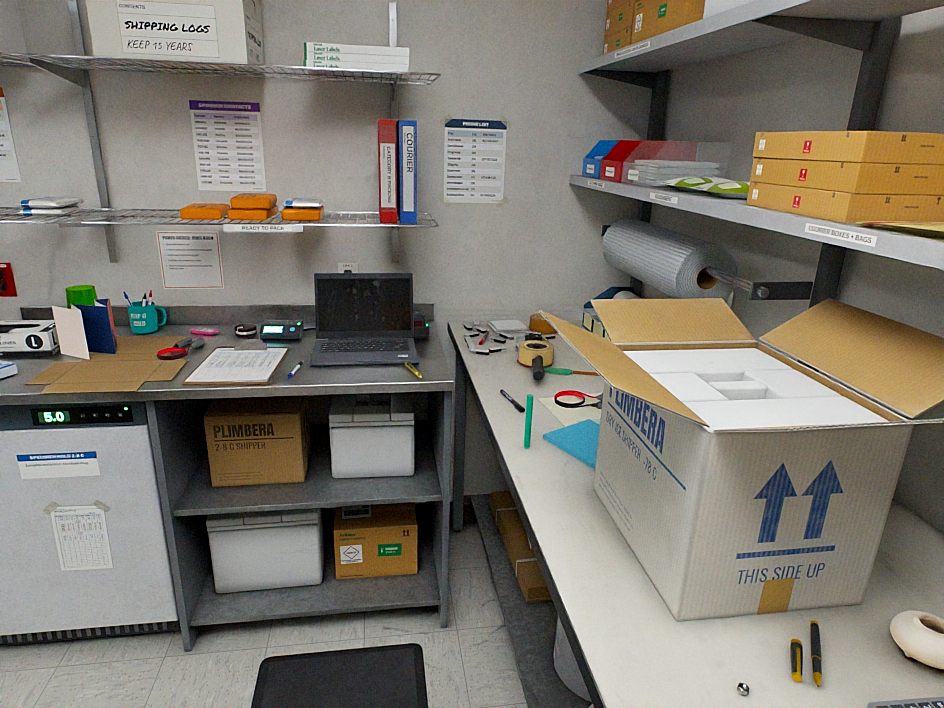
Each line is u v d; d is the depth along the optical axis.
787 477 0.825
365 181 2.123
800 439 0.808
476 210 2.214
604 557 1.014
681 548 0.860
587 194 2.257
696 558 0.846
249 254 2.143
